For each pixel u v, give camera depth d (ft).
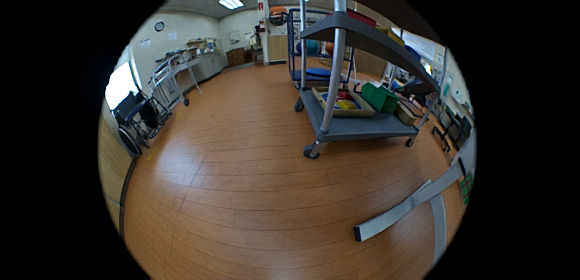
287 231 0.987
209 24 5.032
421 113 3.058
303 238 0.923
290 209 1.157
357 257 0.645
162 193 1.114
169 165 1.565
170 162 1.620
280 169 1.511
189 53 4.792
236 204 1.192
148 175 1.311
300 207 1.166
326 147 1.721
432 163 1.128
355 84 3.161
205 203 1.159
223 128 2.194
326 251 0.787
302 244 0.877
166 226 0.729
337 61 0.584
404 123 1.345
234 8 4.604
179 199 1.125
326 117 1.007
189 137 2.120
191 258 0.542
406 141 1.563
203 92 4.735
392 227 0.748
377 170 1.363
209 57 6.420
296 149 1.724
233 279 0.506
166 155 1.766
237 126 2.192
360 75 6.014
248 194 1.285
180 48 3.309
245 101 2.966
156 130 2.075
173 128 2.592
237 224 1.024
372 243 0.710
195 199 1.176
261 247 0.858
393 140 1.747
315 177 1.405
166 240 0.548
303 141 1.825
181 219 0.915
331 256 0.734
